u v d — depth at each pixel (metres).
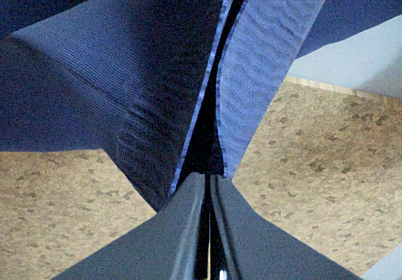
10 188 0.336
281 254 0.111
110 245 0.114
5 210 0.350
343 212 0.378
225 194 0.140
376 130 0.324
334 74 0.297
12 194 0.340
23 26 0.255
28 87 0.275
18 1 0.247
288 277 0.102
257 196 0.359
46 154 0.318
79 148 0.297
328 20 0.257
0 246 0.376
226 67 0.154
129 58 0.190
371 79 0.302
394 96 0.312
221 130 0.151
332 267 0.106
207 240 0.147
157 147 0.164
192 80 0.166
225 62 0.153
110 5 0.213
